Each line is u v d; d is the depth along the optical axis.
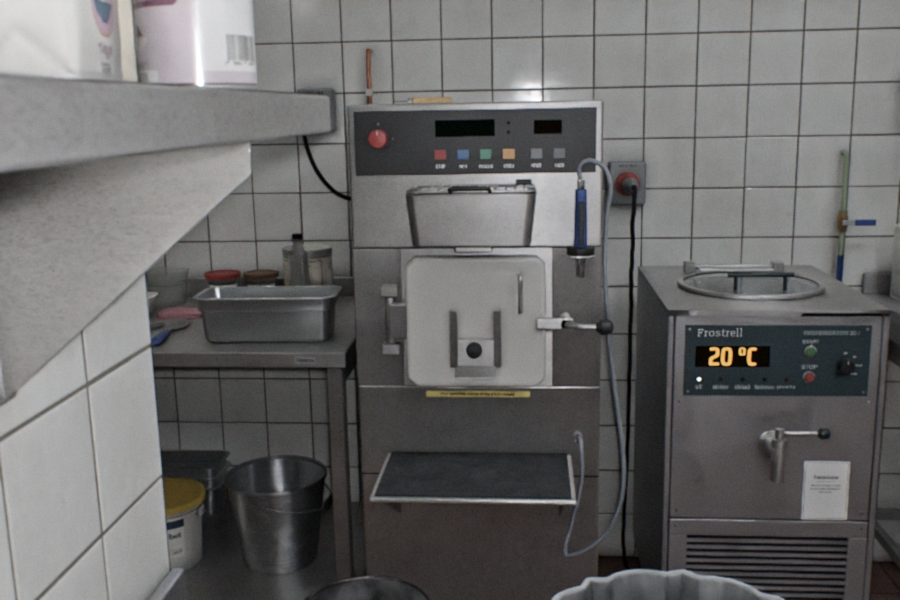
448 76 2.790
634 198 2.571
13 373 0.718
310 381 3.017
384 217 2.090
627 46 2.732
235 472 2.664
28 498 0.764
